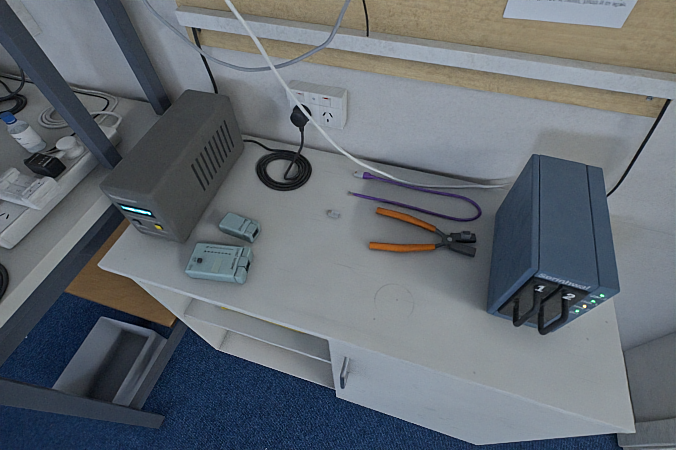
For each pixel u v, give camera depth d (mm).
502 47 497
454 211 675
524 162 658
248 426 1079
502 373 499
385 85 616
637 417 1013
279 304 564
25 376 1171
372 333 535
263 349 1143
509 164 672
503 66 495
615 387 487
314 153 775
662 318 924
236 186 718
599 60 474
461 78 552
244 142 799
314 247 628
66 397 705
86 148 683
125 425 1084
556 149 616
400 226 654
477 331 535
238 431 1072
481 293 572
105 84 842
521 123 596
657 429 921
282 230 651
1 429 1080
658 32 430
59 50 795
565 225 453
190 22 592
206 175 647
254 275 596
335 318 549
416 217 667
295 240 638
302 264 608
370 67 584
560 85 515
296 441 1055
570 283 414
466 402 608
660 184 609
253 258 616
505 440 794
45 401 660
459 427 840
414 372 551
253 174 738
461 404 633
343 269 601
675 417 893
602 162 609
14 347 615
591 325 539
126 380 1013
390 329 538
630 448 1010
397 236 641
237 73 694
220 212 678
